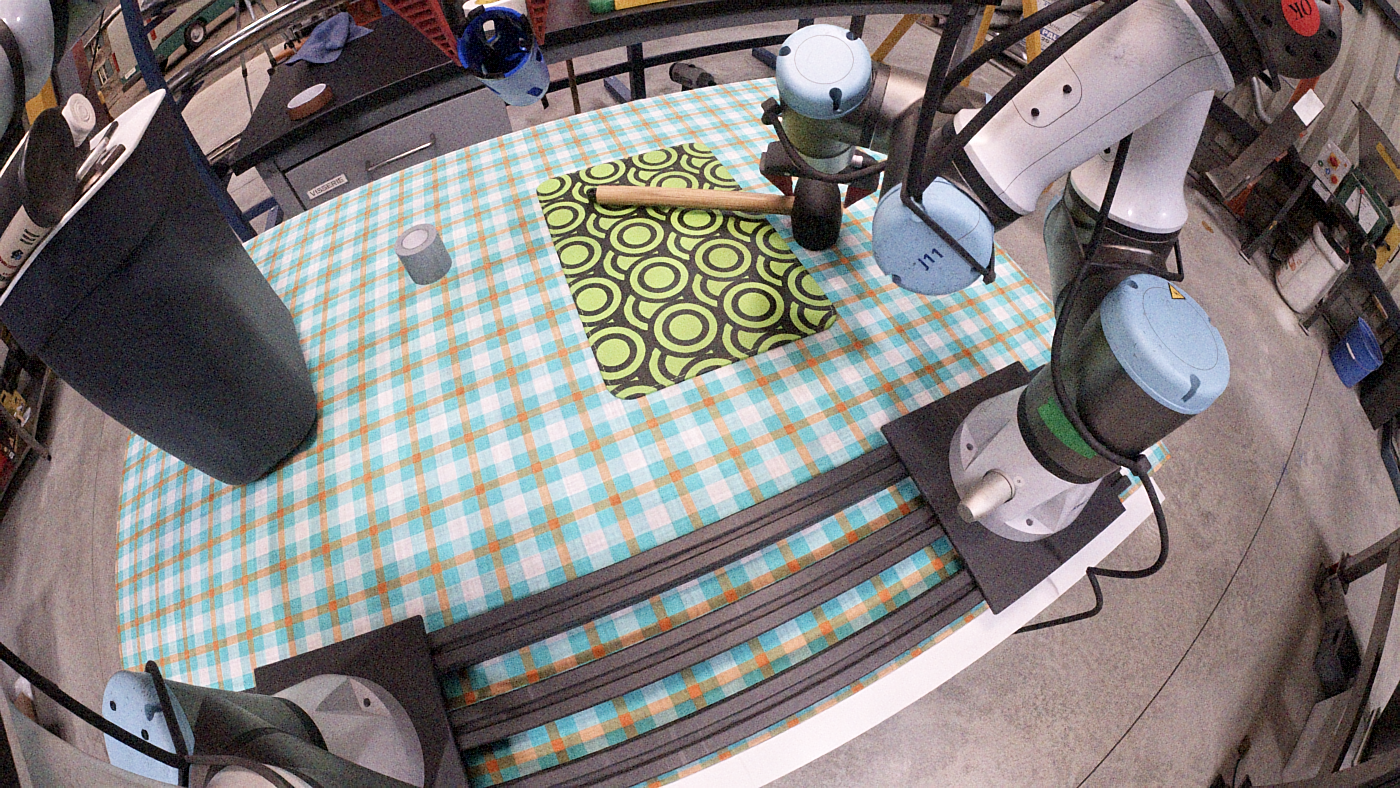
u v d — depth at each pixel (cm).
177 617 30.8
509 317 50.6
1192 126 19.4
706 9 85.8
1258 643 91.5
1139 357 21.3
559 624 32.9
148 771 7.9
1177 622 98.2
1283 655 87.7
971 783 83.0
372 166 76.4
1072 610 102.0
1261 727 77.4
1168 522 113.1
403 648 30.4
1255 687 84.6
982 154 19.7
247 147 60.4
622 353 48.1
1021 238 170.5
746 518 37.5
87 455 105.1
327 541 37.3
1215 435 128.5
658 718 32.4
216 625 31.5
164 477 38.2
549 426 44.3
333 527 38.0
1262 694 82.9
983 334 51.7
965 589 35.3
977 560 35.4
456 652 31.2
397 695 28.6
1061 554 35.6
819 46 26.9
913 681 34.3
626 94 204.5
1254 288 174.0
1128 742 83.8
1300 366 149.6
